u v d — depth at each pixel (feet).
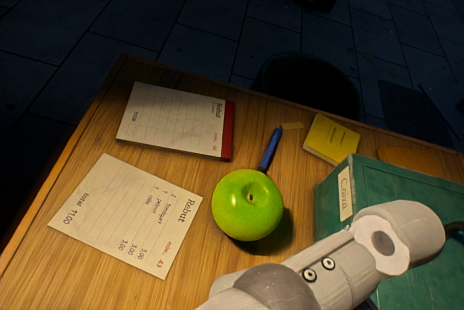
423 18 8.369
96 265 0.988
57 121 4.027
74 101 4.254
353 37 6.940
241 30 6.094
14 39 4.631
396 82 6.320
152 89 1.415
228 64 5.422
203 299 1.004
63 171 1.136
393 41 7.255
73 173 1.141
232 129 1.432
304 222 1.247
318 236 1.176
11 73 4.276
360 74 6.182
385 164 1.118
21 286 0.910
